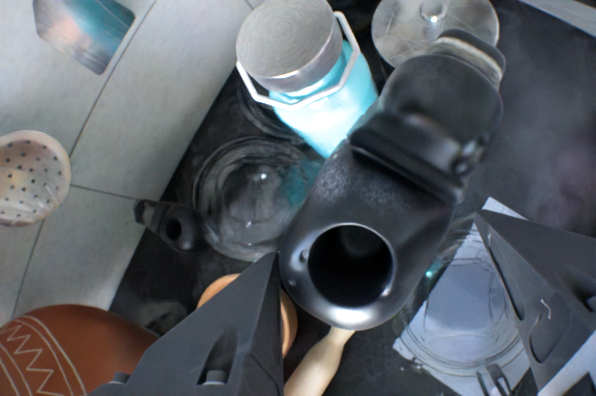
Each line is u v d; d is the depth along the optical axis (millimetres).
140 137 382
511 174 298
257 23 169
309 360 306
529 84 301
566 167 277
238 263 397
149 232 460
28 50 229
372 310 92
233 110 437
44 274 347
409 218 88
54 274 360
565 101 284
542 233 85
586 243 74
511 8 318
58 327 244
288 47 158
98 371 228
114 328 280
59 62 258
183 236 351
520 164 296
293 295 102
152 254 452
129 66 322
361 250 133
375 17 310
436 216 91
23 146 245
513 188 296
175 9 328
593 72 274
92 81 296
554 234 83
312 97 183
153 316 435
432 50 73
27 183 265
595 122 269
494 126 69
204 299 346
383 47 302
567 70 286
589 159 268
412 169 89
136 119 364
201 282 413
